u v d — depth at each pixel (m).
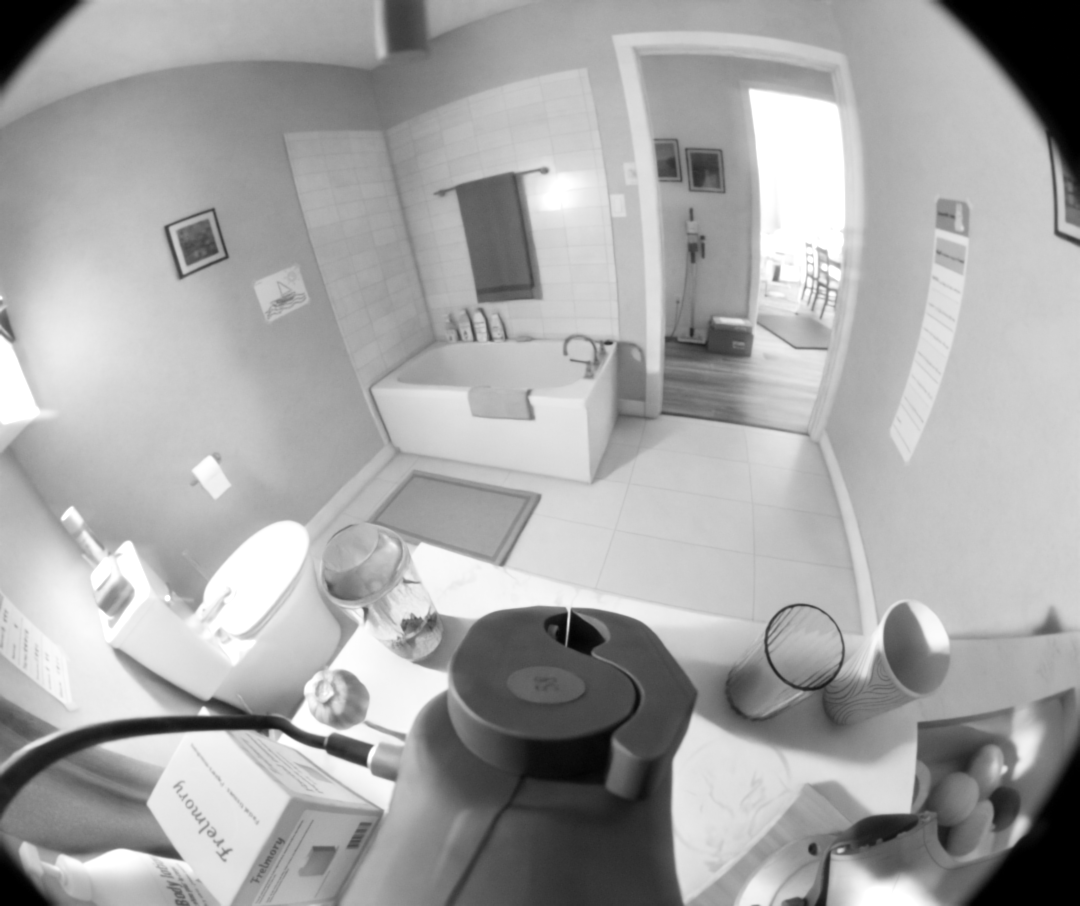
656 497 1.577
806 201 3.565
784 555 1.180
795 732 0.186
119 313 0.701
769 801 0.150
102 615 0.468
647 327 1.743
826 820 0.108
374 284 1.802
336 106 1.156
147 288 0.775
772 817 0.137
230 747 0.144
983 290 0.281
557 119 1.203
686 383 2.334
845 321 1.187
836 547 1.122
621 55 0.857
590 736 0.056
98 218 0.479
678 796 0.181
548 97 1.132
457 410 1.761
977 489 0.385
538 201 1.537
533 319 2.003
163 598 0.617
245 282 1.152
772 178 3.864
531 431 1.648
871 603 0.820
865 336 1.054
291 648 0.992
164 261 0.800
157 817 0.083
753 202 1.952
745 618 1.038
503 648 0.096
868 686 0.140
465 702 0.066
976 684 0.103
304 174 1.195
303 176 1.195
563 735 0.055
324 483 1.760
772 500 1.408
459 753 0.061
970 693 0.103
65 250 0.409
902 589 0.664
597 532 1.488
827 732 0.173
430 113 1.347
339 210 1.449
